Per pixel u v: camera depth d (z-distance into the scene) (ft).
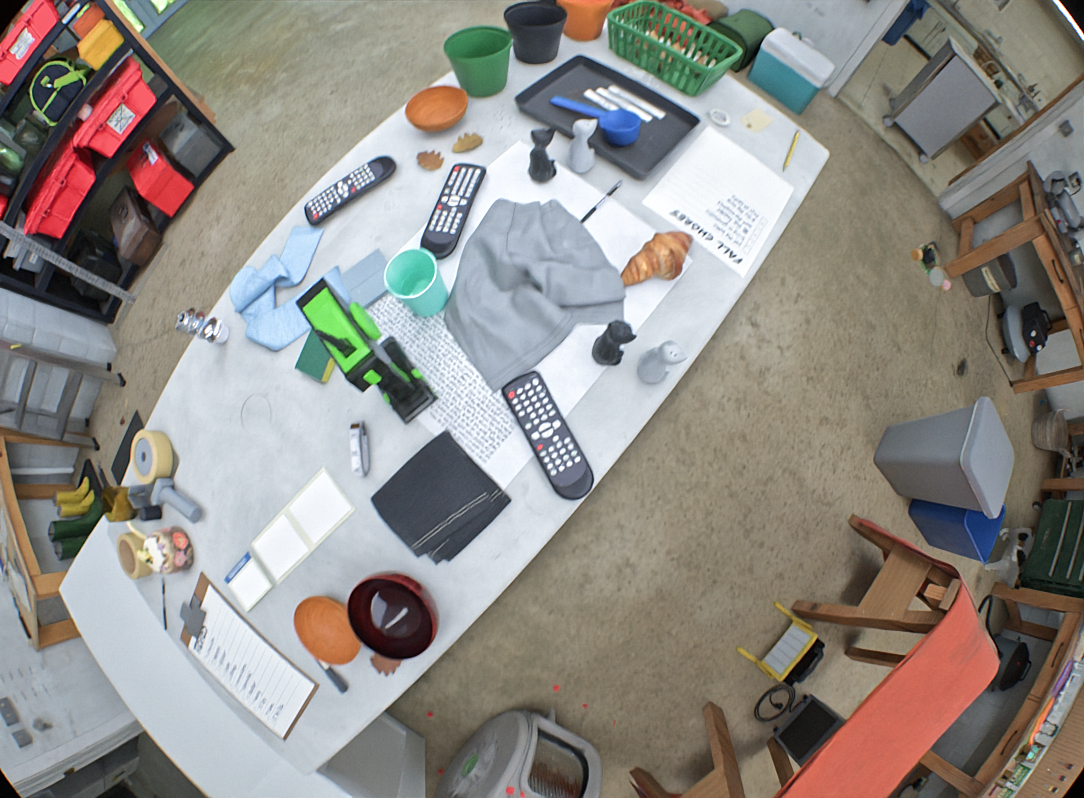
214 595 1.794
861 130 5.009
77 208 2.573
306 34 5.283
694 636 4.086
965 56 2.265
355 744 2.640
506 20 1.833
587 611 4.133
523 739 2.990
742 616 4.107
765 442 4.347
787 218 2.088
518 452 1.920
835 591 4.118
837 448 4.336
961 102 3.011
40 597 1.624
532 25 2.077
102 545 1.854
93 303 4.221
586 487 1.834
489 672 4.038
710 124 2.163
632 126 2.055
